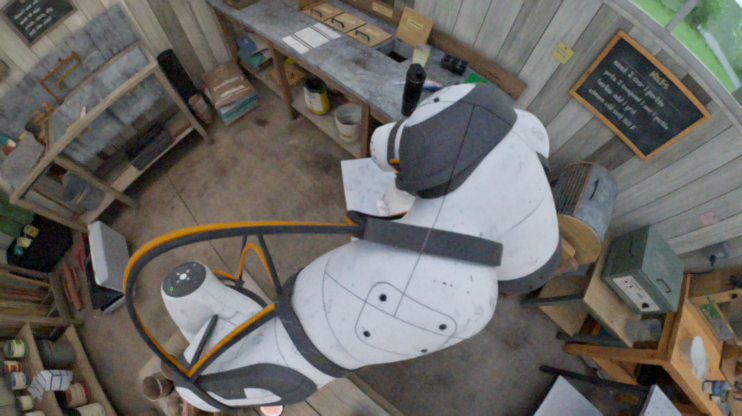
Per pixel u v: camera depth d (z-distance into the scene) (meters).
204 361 0.195
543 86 1.026
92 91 1.103
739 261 0.599
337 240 1.672
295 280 0.214
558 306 1.412
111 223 1.536
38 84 0.801
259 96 2.131
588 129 0.984
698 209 0.713
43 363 0.756
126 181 1.440
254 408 0.593
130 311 0.137
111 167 1.473
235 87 1.791
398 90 1.088
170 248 0.127
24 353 0.644
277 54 1.436
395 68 1.152
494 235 0.178
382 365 1.382
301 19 1.304
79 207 1.314
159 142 1.577
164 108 1.802
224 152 1.872
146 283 1.408
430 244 0.146
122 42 1.147
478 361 1.417
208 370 0.214
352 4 1.400
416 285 0.144
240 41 1.835
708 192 0.642
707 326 0.733
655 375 1.114
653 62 0.581
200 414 0.523
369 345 0.157
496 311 1.553
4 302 0.749
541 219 0.181
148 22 1.227
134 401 1.068
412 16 1.124
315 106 1.732
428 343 0.148
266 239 1.632
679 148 0.676
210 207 1.682
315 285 0.185
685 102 0.564
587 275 1.508
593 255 0.842
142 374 0.570
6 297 0.786
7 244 0.978
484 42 1.083
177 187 1.718
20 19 0.515
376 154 0.487
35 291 1.059
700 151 0.604
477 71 1.199
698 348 0.644
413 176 0.183
